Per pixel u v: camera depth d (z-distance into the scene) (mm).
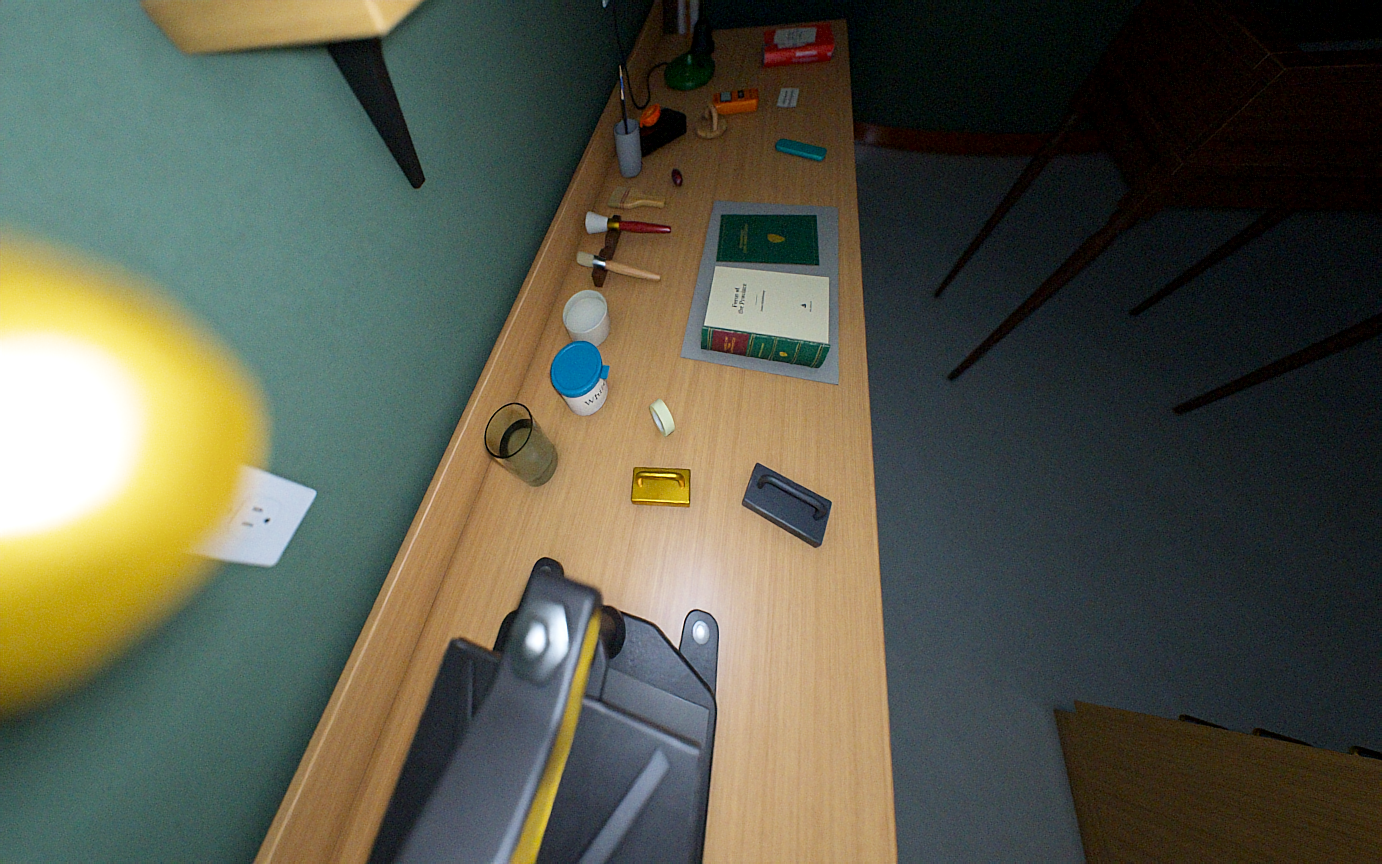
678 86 1022
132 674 252
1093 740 893
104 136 212
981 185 1931
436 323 473
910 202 1956
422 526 461
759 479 465
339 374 361
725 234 733
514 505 548
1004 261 1694
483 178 520
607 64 881
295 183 304
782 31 1026
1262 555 1087
